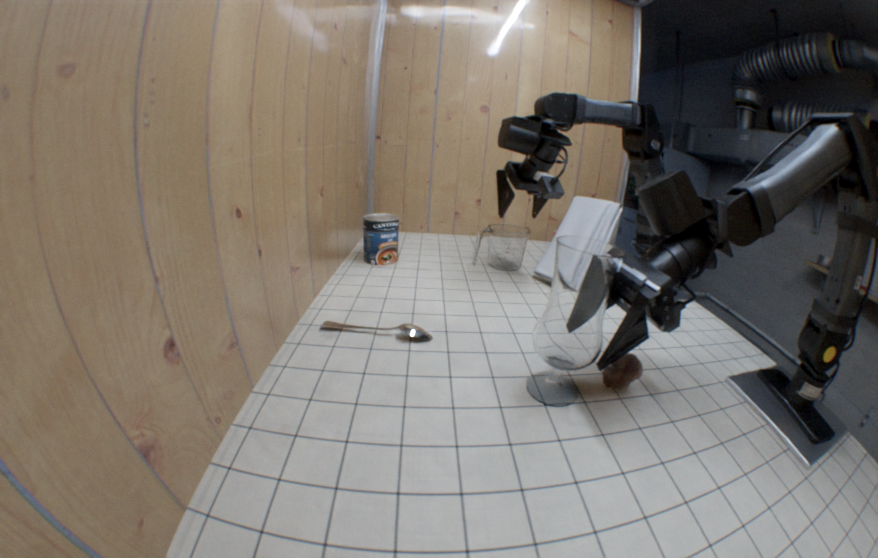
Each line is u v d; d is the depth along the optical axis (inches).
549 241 43.30
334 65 19.09
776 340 53.80
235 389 10.91
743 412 12.07
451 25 30.41
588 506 8.62
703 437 10.97
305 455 9.83
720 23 42.33
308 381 13.64
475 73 33.36
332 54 18.12
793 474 7.40
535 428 12.23
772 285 56.20
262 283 13.60
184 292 7.91
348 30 20.05
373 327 18.09
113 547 2.75
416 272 27.93
